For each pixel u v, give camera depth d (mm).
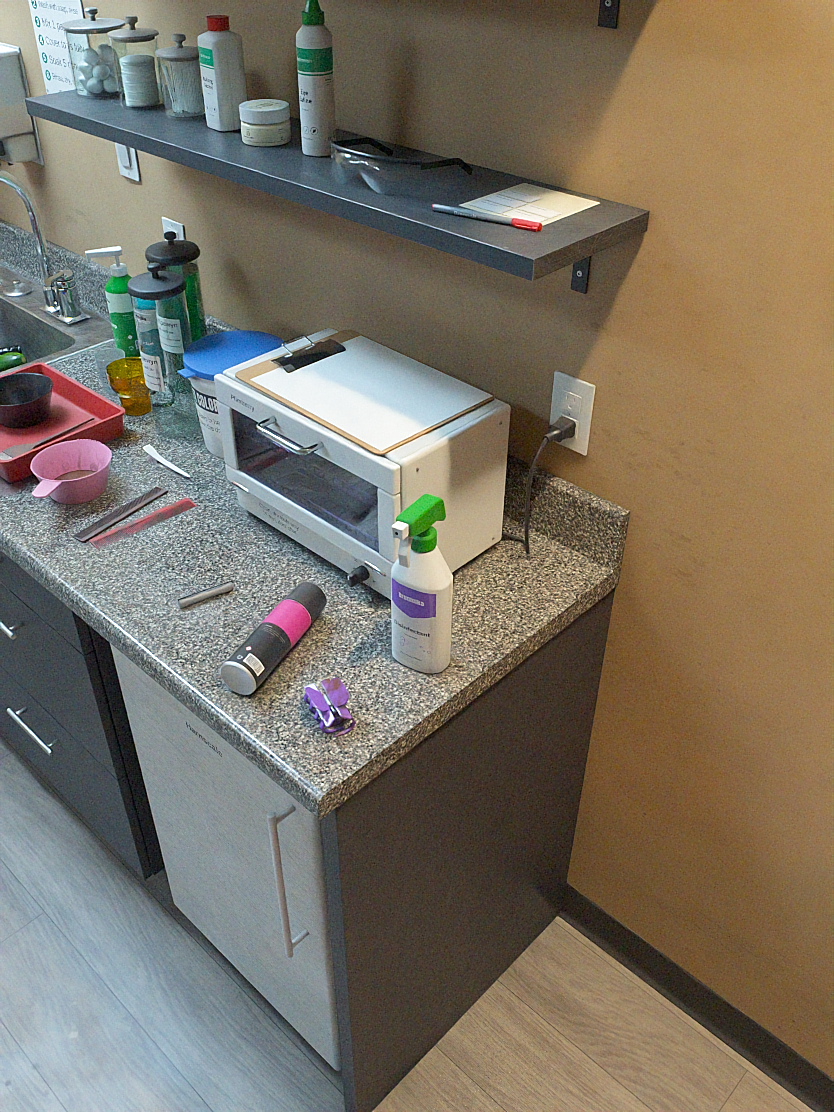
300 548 1530
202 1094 1756
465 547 1453
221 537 1553
